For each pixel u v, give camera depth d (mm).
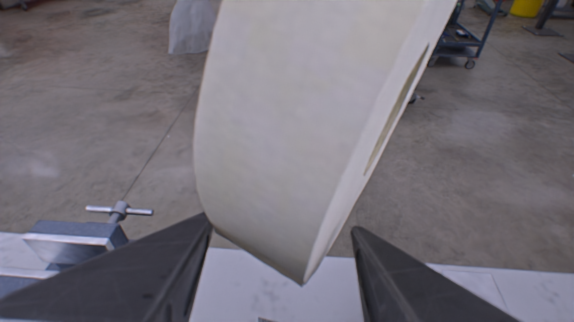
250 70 53
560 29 4558
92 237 319
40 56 3197
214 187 69
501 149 2158
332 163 51
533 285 382
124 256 68
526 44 3966
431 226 1608
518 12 5036
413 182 1867
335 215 74
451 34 3276
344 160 50
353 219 1629
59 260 339
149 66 3078
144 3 5010
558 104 2708
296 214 60
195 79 2879
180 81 2837
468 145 2184
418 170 1955
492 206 1731
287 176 56
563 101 2755
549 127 2405
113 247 327
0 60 3091
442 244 1522
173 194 1731
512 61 3482
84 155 1973
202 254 90
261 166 58
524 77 3143
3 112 2341
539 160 2073
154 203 1675
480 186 1856
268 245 74
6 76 2816
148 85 2757
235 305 352
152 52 3370
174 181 1812
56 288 54
